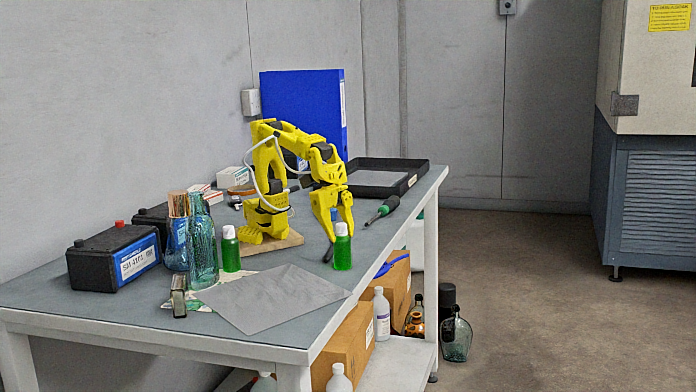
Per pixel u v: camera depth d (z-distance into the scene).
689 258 2.611
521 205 3.931
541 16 3.589
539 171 3.840
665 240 2.624
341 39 2.810
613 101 2.474
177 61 1.575
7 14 1.076
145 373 1.505
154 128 1.494
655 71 2.374
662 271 2.880
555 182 3.826
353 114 3.037
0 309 0.969
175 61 1.566
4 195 1.087
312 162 1.009
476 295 2.704
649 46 2.358
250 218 1.201
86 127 1.273
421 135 4.032
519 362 2.141
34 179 1.149
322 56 2.583
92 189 1.298
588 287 2.737
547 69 3.658
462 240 3.436
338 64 2.785
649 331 2.319
